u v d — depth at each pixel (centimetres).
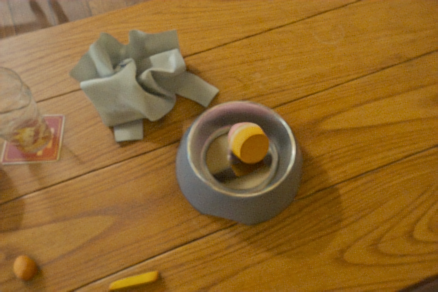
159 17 85.6
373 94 75.9
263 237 63.3
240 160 67.3
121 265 61.6
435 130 72.1
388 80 77.3
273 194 60.3
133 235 63.7
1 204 66.5
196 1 87.7
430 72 78.1
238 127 64.3
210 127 68.5
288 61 79.8
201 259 61.9
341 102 75.1
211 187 59.8
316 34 83.0
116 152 70.6
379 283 60.2
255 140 63.0
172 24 84.6
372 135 71.8
